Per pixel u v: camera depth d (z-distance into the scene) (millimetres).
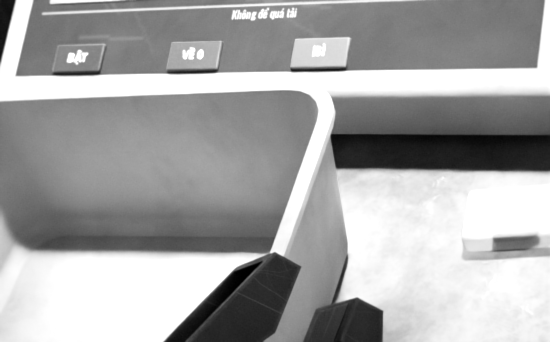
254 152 724
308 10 769
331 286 702
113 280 765
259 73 769
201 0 799
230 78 775
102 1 827
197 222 767
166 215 773
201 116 720
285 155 719
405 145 764
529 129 721
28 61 835
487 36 721
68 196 788
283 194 736
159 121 731
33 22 843
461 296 689
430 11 739
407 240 722
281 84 694
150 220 779
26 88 830
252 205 748
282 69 763
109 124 743
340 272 713
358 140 778
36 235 804
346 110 752
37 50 835
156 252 769
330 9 763
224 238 759
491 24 722
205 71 782
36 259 795
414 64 732
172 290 747
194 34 793
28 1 851
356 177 761
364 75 743
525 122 718
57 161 773
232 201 751
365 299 706
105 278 768
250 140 720
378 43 745
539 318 666
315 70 755
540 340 658
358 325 422
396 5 748
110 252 780
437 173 744
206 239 763
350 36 753
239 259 746
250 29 780
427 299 694
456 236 713
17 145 775
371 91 739
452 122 735
